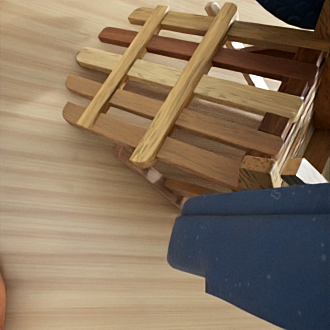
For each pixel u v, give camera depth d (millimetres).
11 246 96
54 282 99
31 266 97
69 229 102
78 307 101
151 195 113
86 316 102
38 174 100
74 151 104
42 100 102
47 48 104
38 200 99
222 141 76
